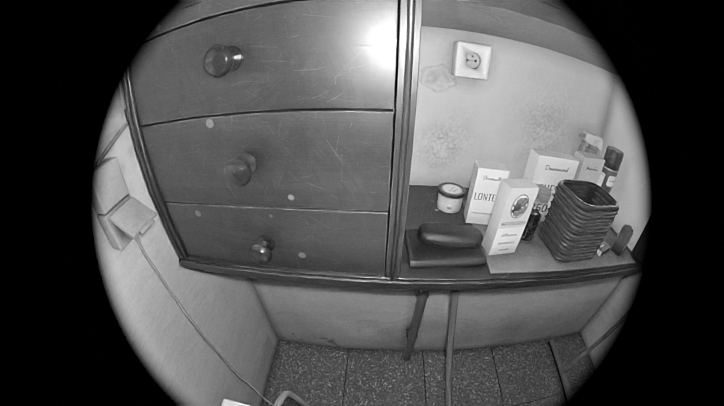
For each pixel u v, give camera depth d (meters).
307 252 0.441
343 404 1.035
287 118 0.318
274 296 1.090
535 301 1.050
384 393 1.089
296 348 1.284
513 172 0.707
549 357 1.158
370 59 0.276
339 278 0.459
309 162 0.350
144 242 0.465
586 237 0.426
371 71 0.283
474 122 0.639
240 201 0.391
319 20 0.252
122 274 0.386
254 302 1.059
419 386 1.116
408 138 0.320
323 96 0.302
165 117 0.315
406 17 0.243
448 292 1.013
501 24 0.330
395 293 1.026
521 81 0.568
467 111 0.625
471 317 1.112
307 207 0.390
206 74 0.284
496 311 1.087
